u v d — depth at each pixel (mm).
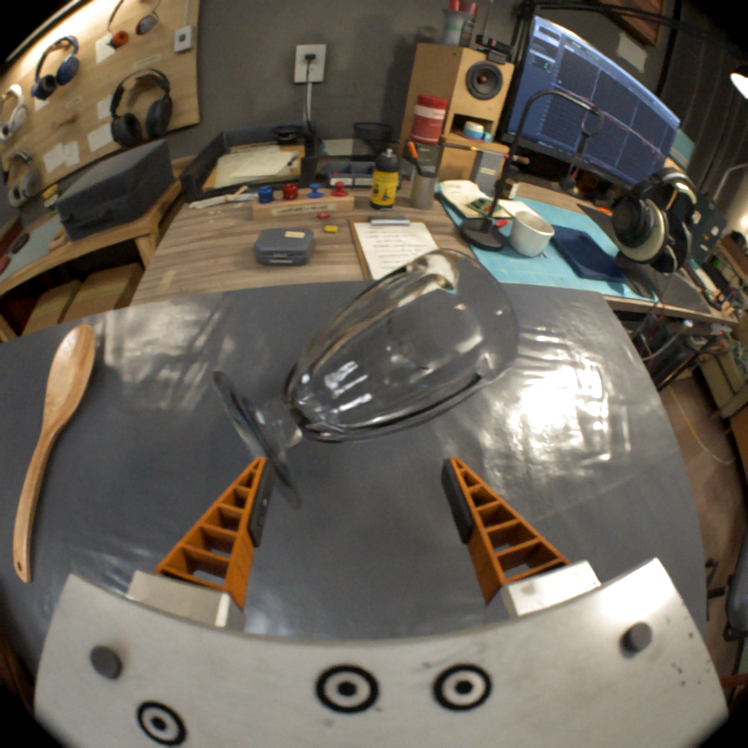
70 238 368
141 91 362
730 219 863
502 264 423
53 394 169
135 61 267
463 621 145
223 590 55
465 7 278
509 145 757
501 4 315
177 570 61
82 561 117
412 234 429
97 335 219
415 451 205
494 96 429
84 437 168
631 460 216
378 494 187
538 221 436
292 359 232
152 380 206
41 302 590
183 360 219
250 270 359
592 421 234
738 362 1015
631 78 300
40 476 129
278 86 526
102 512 143
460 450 209
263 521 88
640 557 166
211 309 250
